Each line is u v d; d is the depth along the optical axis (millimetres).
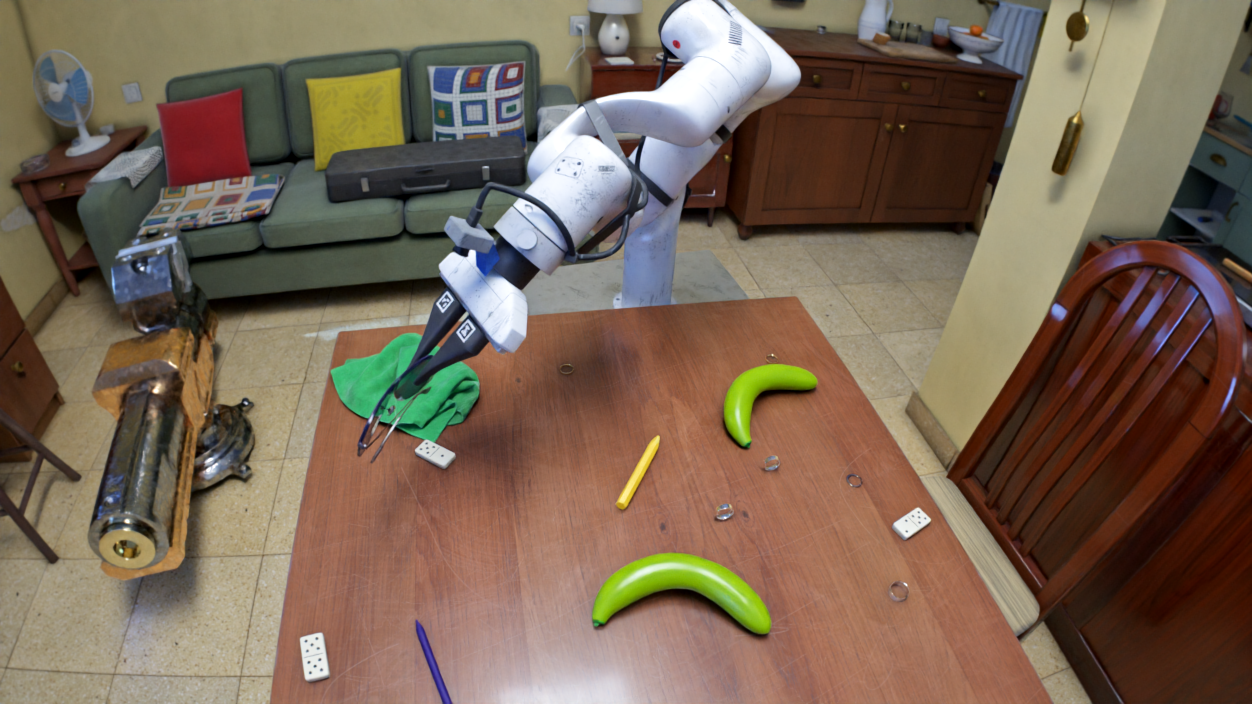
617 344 952
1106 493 1150
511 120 2269
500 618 601
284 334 2158
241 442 1659
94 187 1809
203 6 2126
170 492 1207
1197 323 655
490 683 545
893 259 2703
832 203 2691
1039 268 1322
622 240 633
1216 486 879
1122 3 956
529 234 587
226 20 2185
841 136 2492
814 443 799
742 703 534
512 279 621
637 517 705
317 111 2138
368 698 524
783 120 2412
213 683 1168
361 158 2042
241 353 2066
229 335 2145
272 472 1660
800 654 572
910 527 682
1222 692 819
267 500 1582
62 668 1125
